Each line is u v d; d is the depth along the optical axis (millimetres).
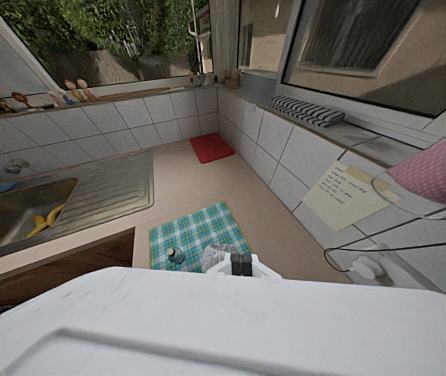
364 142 274
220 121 915
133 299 56
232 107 682
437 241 197
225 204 536
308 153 353
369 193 255
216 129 989
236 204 537
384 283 258
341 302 52
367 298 53
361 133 297
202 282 66
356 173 264
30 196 716
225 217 495
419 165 178
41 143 668
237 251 411
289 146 407
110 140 775
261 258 396
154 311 50
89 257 557
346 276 355
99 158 823
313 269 370
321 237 399
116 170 743
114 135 765
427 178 172
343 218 317
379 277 263
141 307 52
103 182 677
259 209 514
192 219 497
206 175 670
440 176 160
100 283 67
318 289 59
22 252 448
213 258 224
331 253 382
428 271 215
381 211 247
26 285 530
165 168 728
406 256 234
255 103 495
